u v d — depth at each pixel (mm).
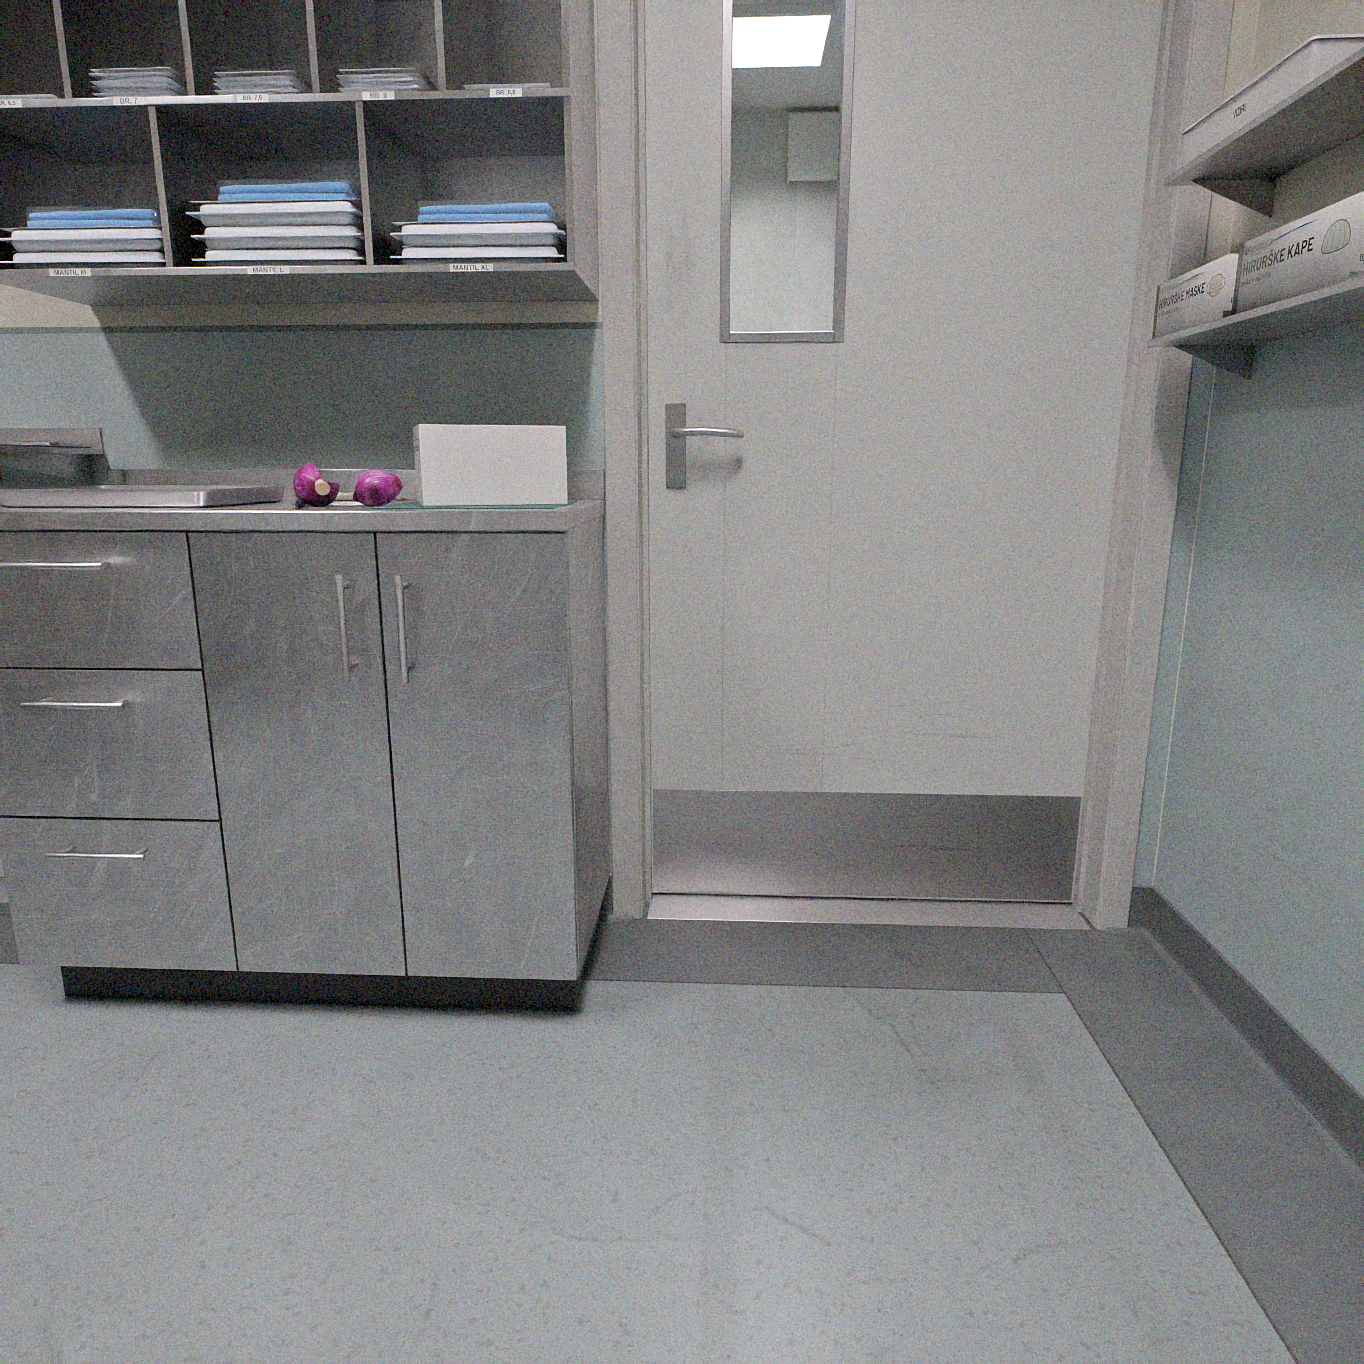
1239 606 1669
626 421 1834
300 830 1592
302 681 1533
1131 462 1867
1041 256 1834
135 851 1617
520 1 1684
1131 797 1948
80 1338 1078
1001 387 1892
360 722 1543
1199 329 1476
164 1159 1355
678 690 2068
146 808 1598
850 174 1820
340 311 1824
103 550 1502
